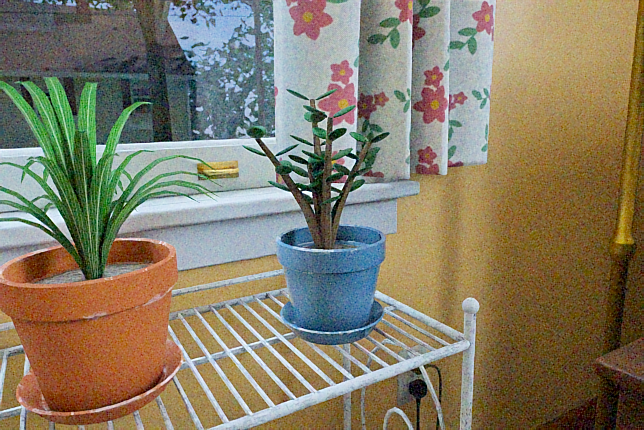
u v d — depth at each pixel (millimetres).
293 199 679
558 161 1050
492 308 1016
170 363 443
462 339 505
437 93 696
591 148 1106
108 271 430
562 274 1128
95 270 406
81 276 417
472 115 785
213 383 711
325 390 415
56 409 378
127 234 600
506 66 919
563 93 1021
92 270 405
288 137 615
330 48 606
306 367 793
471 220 939
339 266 462
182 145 694
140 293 363
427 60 697
